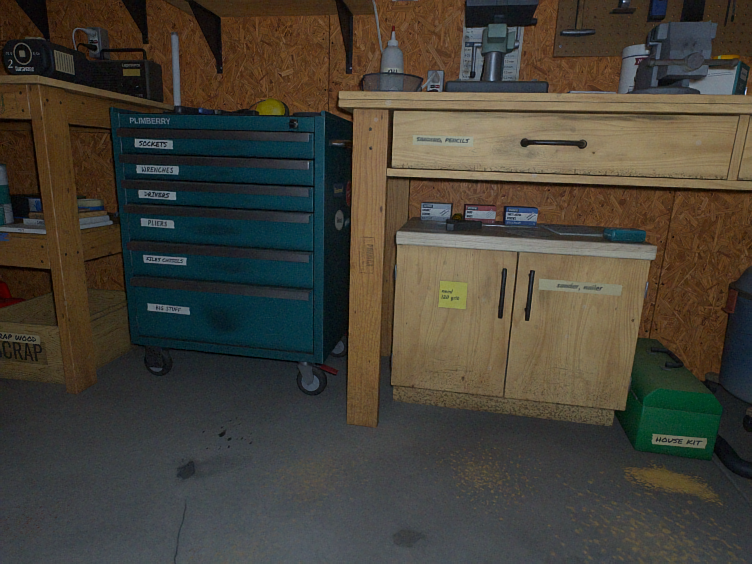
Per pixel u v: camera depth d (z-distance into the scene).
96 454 1.202
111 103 1.603
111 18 1.833
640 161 1.090
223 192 1.380
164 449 1.233
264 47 1.756
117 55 1.862
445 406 1.502
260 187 1.357
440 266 1.324
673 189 1.622
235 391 1.557
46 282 2.160
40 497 1.044
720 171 1.067
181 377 1.644
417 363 1.402
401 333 1.389
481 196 1.739
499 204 1.734
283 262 1.424
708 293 1.677
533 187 1.700
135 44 1.839
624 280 1.247
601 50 1.545
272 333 1.484
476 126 1.136
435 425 1.394
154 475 1.130
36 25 1.842
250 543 0.939
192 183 1.391
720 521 1.044
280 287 1.447
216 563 0.889
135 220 1.479
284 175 1.363
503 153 1.139
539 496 1.104
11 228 1.428
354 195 1.226
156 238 1.481
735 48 1.480
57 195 1.370
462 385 1.392
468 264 1.309
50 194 1.354
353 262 1.267
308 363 1.515
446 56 1.654
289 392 1.563
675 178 1.172
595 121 1.088
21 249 1.413
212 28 1.728
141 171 1.438
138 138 1.416
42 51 1.283
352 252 1.262
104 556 0.896
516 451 1.279
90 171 1.995
